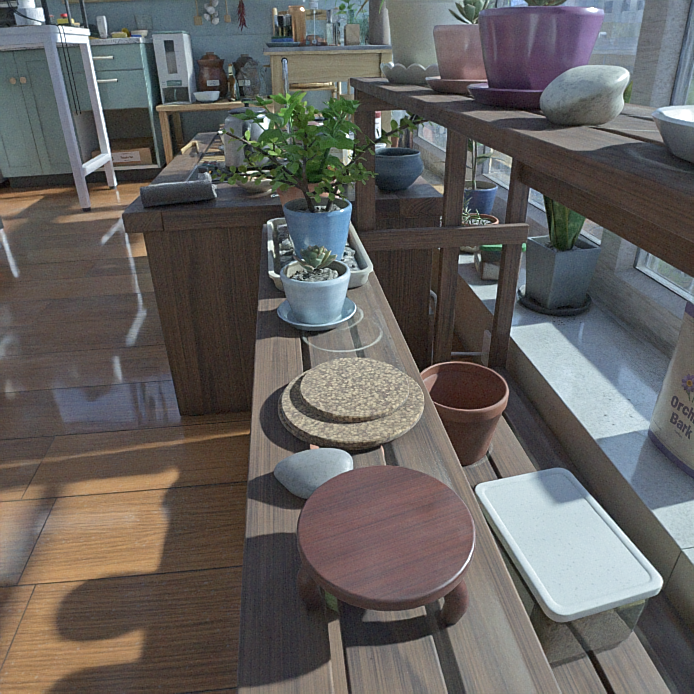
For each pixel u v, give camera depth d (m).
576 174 0.220
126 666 0.730
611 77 0.275
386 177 1.069
